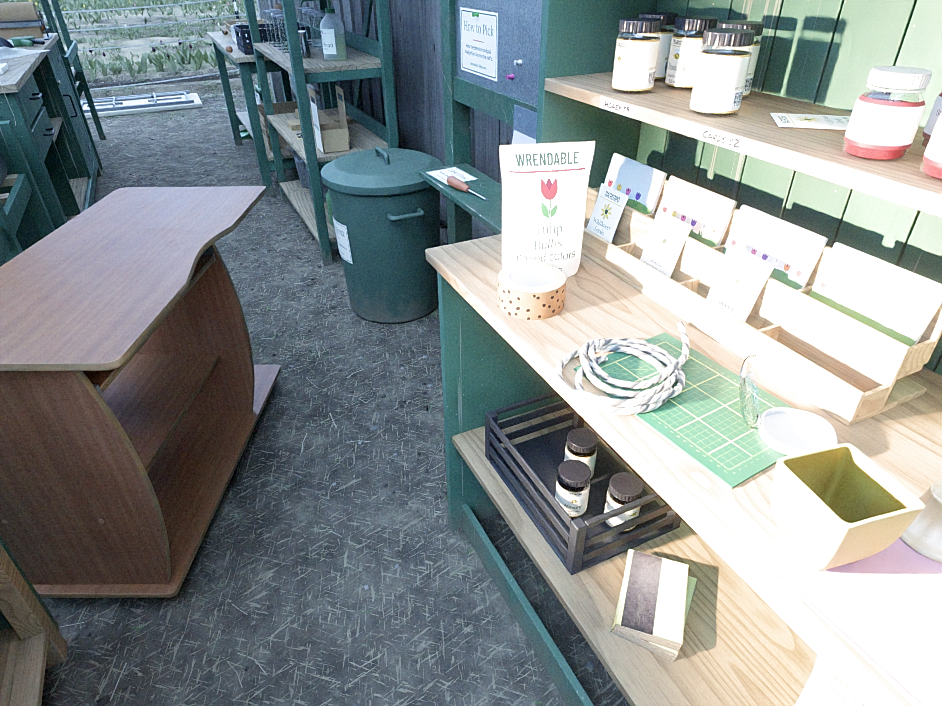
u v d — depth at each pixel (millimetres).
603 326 959
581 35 1103
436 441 1957
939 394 806
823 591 558
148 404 1654
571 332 945
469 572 1544
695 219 1023
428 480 1813
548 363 875
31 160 2527
